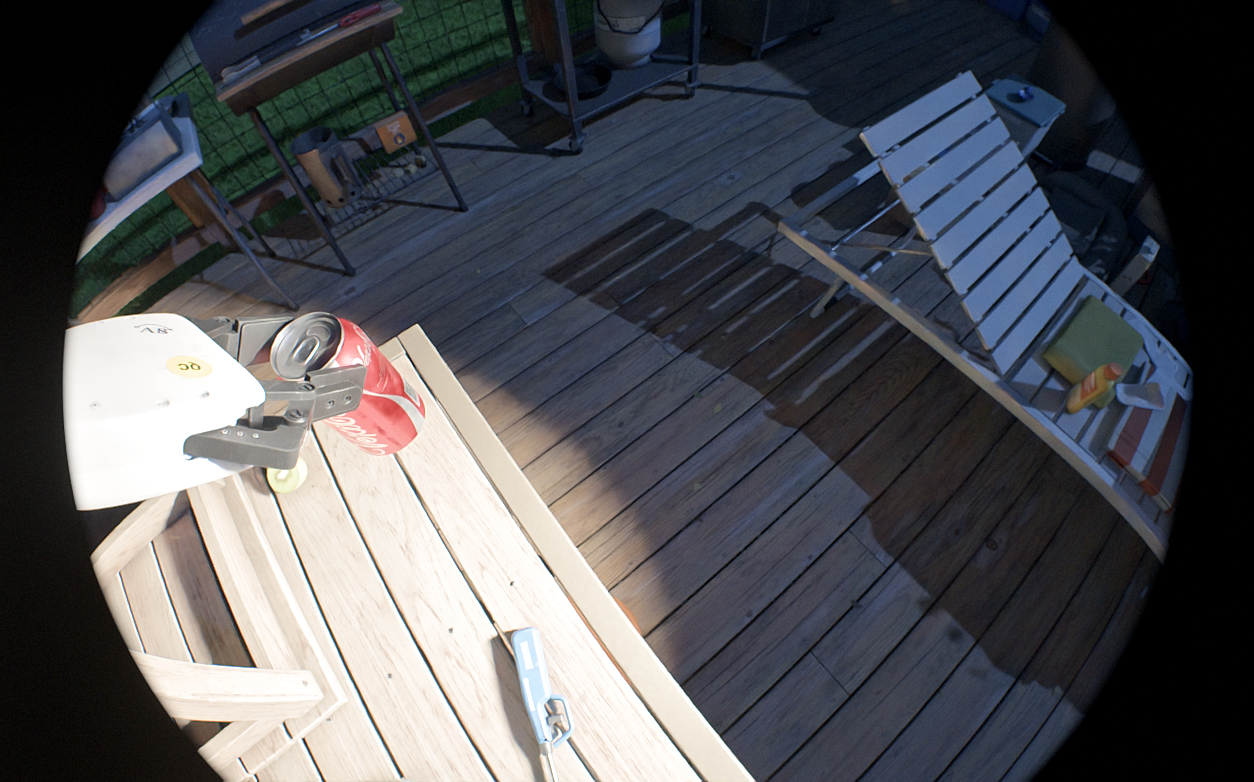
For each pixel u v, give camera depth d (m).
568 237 1.917
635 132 2.238
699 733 0.501
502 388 1.592
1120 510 0.972
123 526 0.572
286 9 1.163
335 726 0.515
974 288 1.129
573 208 2.000
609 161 2.140
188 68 4.207
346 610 0.582
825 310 1.659
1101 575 1.176
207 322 0.260
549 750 0.488
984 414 1.447
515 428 1.518
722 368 1.582
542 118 2.345
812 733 1.075
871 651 1.154
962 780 0.981
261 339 0.289
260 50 1.191
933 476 1.364
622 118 2.303
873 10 2.850
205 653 0.538
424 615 0.577
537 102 2.422
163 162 1.141
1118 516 1.250
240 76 1.151
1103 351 1.123
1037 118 1.637
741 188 2.005
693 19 2.003
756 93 2.362
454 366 1.646
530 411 1.549
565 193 2.050
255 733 0.469
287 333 0.298
